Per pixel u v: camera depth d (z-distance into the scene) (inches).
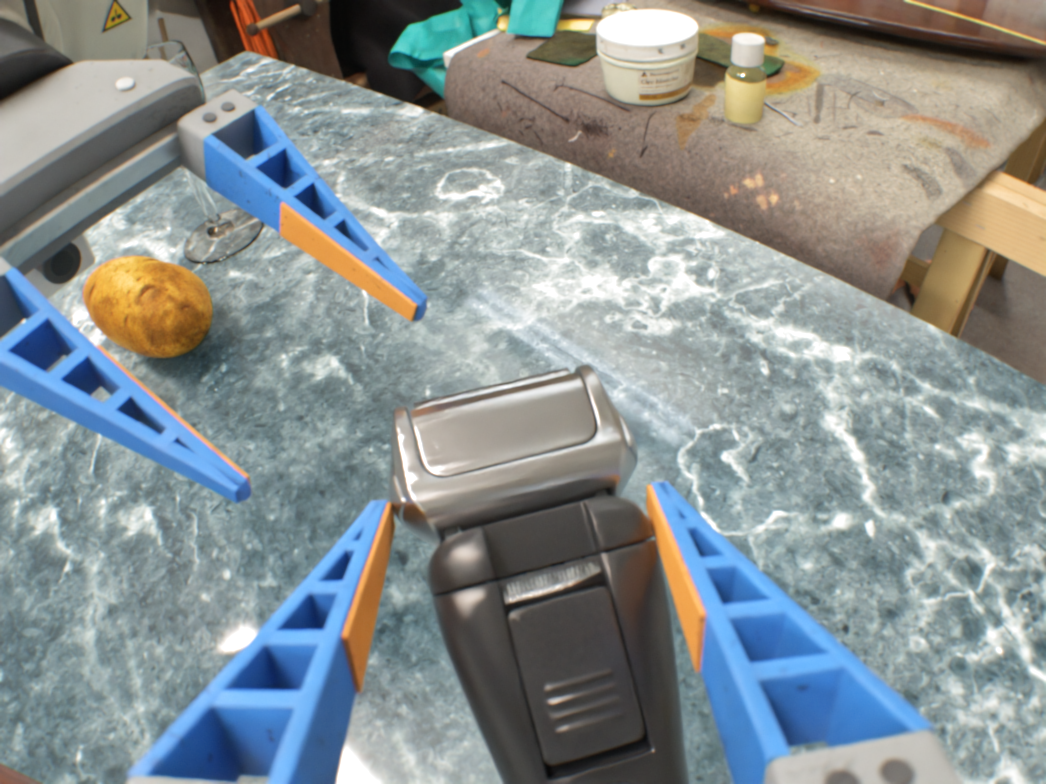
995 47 24.90
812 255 21.99
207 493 13.62
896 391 13.05
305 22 62.12
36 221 6.50
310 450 14.02
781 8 28.85
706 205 24.34
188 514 13.33
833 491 11.84
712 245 16.60
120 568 12.65
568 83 28.05
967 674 9.33
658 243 16.89
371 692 10.60
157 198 22.18
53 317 5.90
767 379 13.69
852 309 14.65
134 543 13.01
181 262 19.28
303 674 4.44
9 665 11.40
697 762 9.27
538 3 31.58
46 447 15.12
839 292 15.04
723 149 23.41
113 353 17.02
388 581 11.88
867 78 26.27
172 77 7.45
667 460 12.77
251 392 15.35
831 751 3.11
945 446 12.06
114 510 13.62
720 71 27.63
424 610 11.44
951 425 12.33
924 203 20.35
